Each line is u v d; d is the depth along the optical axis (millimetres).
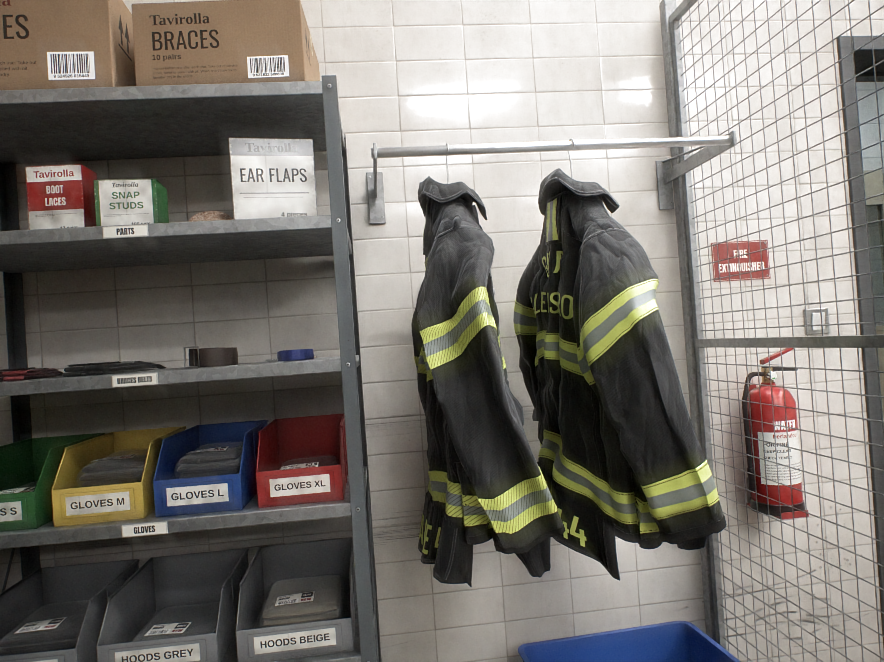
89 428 1825
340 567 1836
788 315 2055
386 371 1916
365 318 1913
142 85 1470
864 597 2063
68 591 1757
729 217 2040
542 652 1850
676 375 1252
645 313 1264
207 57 1482
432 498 1504
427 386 1489
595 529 1438
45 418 1814
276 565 1814
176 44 1477
